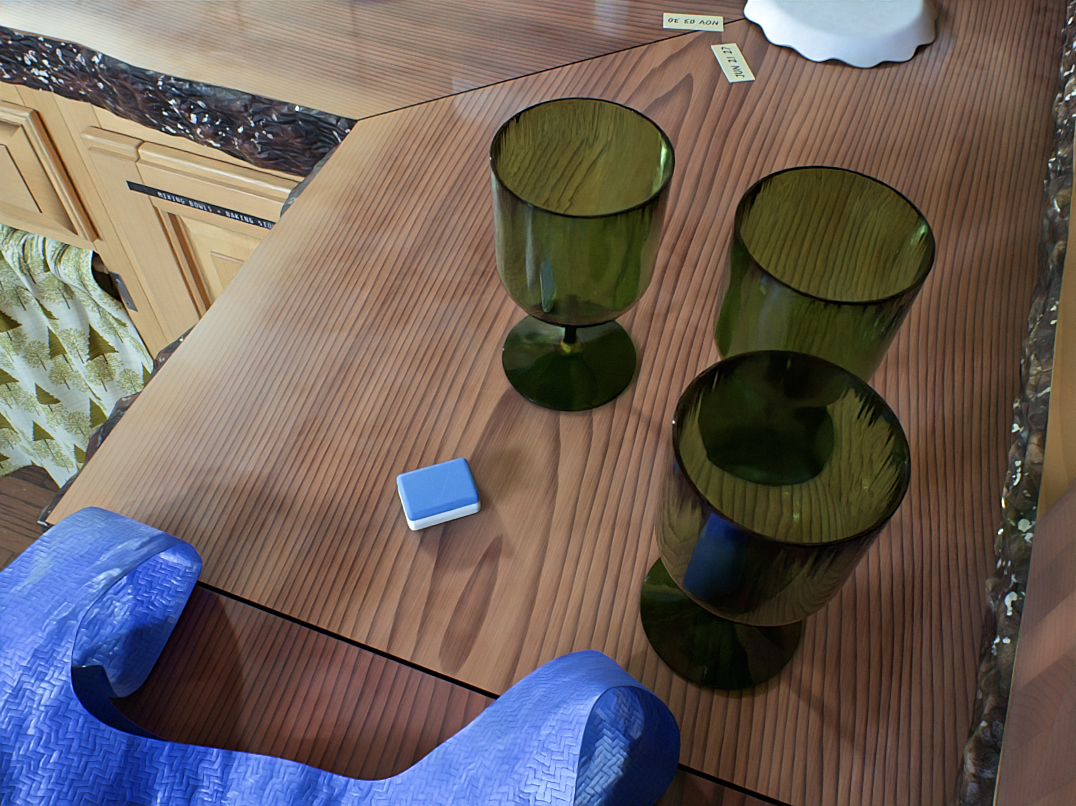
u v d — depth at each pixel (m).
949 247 0.570
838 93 0.661
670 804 0.379
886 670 0.413
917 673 0.412
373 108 0.646
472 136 0.629
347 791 0.363
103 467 0.472
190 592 0.428
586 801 0.375
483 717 0.364
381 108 0.646
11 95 0.776
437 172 0.607
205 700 0.403
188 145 0.742
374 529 0.453
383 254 0.562
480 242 0.569
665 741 0.373
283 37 0.696
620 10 0.721
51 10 0.716
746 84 0.666
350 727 0.396
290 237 0.570
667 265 0.559
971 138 0.633
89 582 0.380
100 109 0.747
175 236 0.818
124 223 0.823
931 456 0.480
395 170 0.608
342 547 0.447
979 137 0.634
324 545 0.447
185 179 0.744
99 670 0.372
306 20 0.709
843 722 0.399
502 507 0.460
